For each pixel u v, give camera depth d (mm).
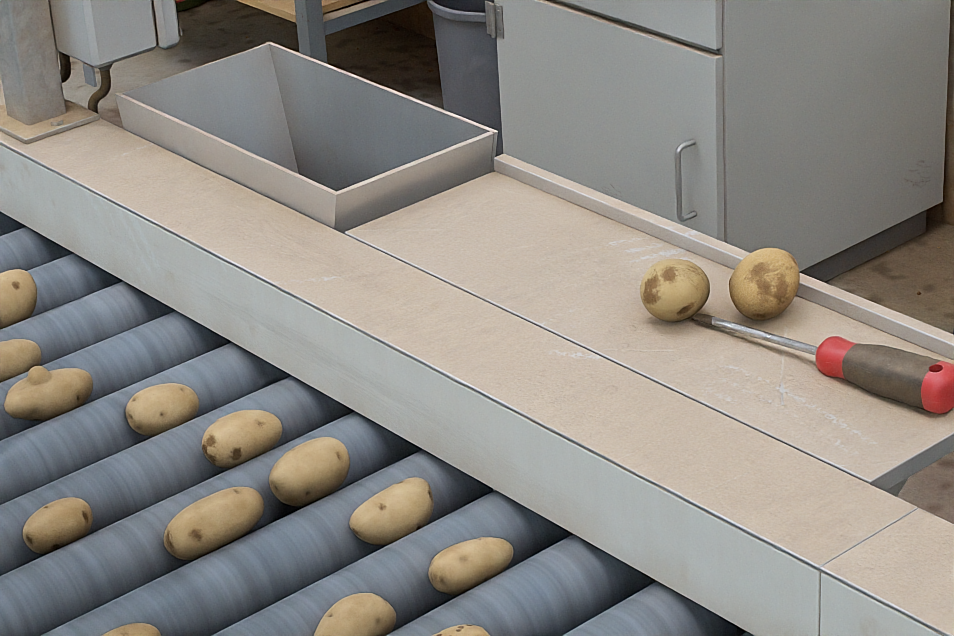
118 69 5040
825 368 1494
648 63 3622
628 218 1725
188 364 1743
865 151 3820
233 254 1727
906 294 3840
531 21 3816
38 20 1947
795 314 1584
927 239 4024
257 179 1826
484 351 1563
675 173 3602
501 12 3867
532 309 1615
